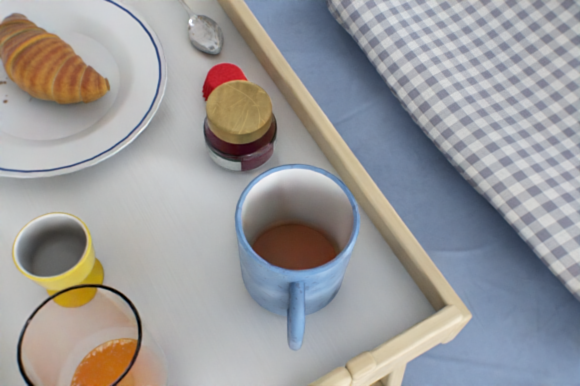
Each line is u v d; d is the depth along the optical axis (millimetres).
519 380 711
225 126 510
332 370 435
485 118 825
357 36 892
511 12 908
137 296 503
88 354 440
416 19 905
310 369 481
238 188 548
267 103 521
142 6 635
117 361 439
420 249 502
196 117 580
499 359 721
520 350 726
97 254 518
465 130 815
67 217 464
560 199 764
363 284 512
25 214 532
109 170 552
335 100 884
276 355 485
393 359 449
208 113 515
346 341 491
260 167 558
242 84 529
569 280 718
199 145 566
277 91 595
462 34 898
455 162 802
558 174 787
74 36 609
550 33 886
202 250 522
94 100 559
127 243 523
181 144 566
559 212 754
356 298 507
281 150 567
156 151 562
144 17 629
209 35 618
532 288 757
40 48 548
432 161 843
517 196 766
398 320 500
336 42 936
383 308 504
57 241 485
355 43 935
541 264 770
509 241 787
